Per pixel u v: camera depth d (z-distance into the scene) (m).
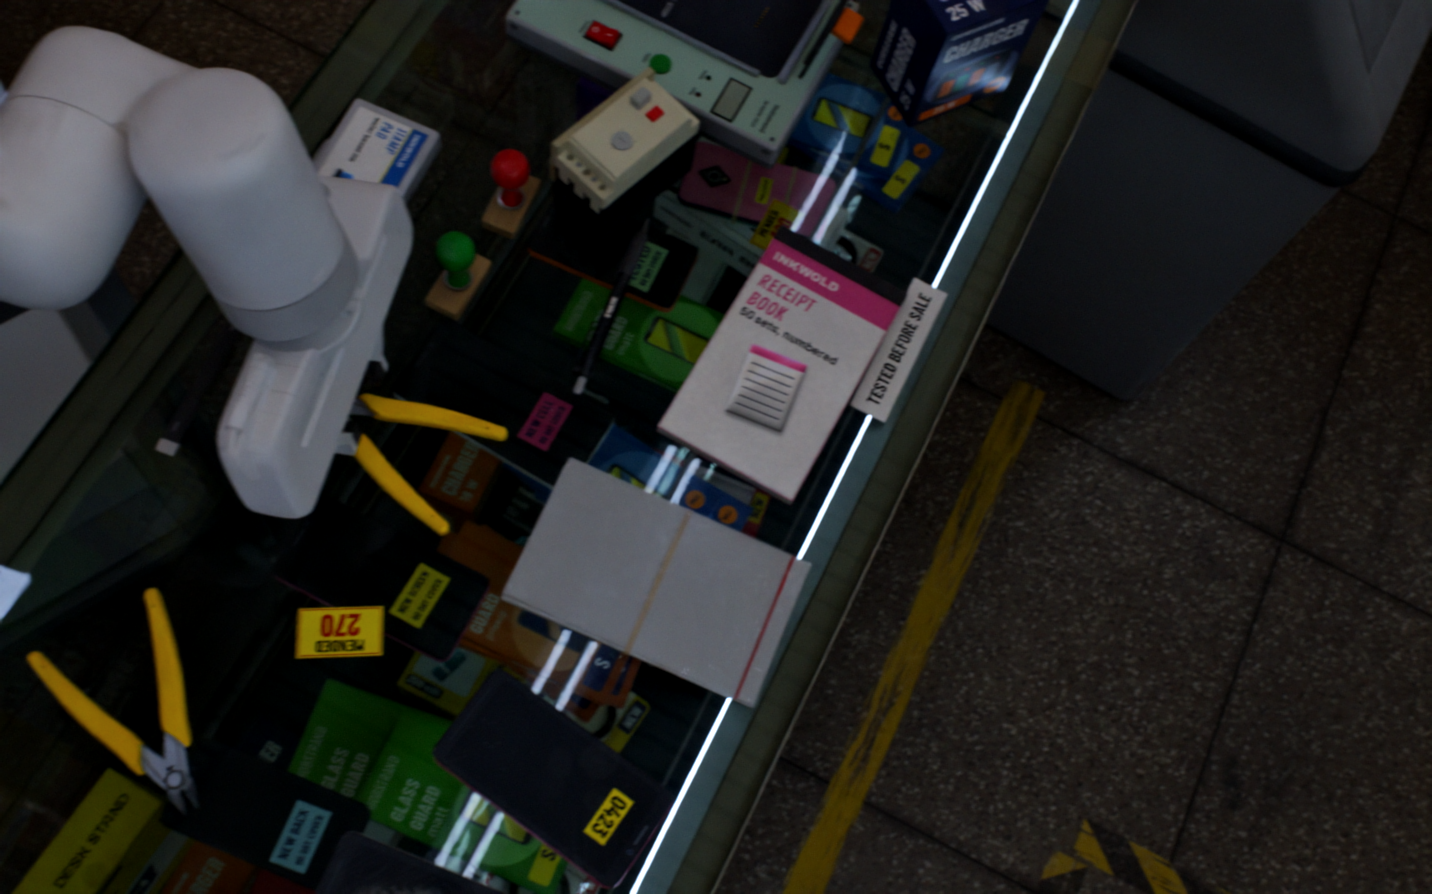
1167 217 1.676
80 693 0.823
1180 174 1.607
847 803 1.802
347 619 0.865
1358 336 2.148
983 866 1.795
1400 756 1.912
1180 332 1.842
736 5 1.031
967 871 1.790
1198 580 1.972
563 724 0.849
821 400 0.947
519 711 0.848
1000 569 1.943
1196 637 1.940
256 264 0.693
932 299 0.995
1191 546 1.989
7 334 1.563
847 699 1.852
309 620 0.862
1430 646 1.976
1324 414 2.092
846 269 0.985
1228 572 1.981
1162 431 2.050
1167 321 1.838
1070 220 1.774
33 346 1.562
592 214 0.953
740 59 1.014
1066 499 1.993
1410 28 1.483
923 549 1.941
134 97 0.670
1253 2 1.365
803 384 0.950
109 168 0.665
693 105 0.995
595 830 0.828
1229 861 1.833
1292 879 1.835
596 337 0.944
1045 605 1.932
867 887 1.768
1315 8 1.338
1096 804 1.840
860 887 1.767
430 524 0.884
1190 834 1.840
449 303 0.936
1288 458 2.058
